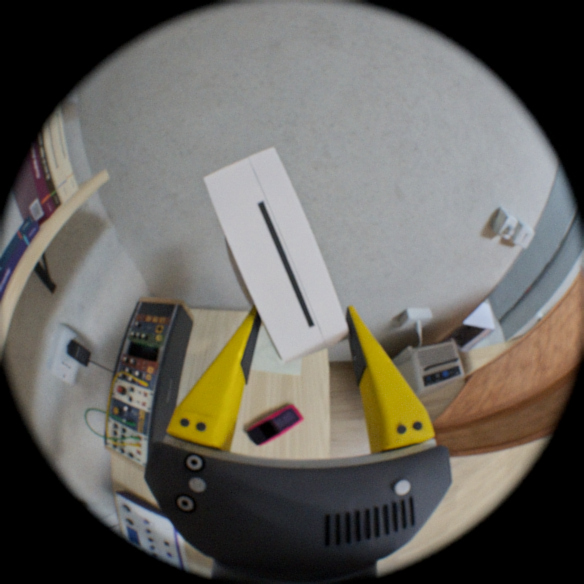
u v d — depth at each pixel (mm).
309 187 407
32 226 90
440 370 728
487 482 461
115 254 486
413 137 282
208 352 526
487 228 412
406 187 379
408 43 99
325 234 506
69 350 244
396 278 622
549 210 521
